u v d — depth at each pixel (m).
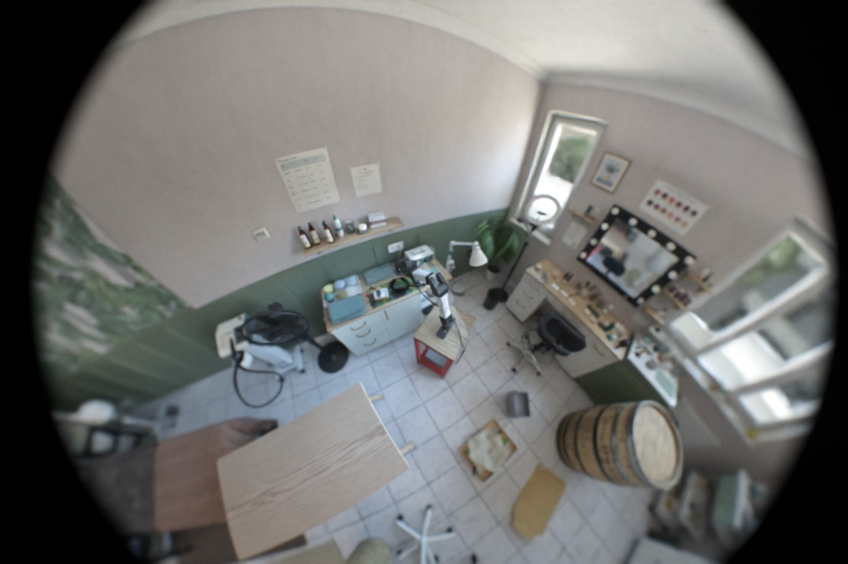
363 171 0.978
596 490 0.804
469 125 1.077
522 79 0.914
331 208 1.029
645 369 0.885
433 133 1.013
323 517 0.433
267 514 0.364
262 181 0.676
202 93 0.257
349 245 1.305
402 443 1.222
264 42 0.270
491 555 0.583
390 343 1.894
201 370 1.096
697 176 0.466
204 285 0.745
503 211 1.922
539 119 1.250
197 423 0.872
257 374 1.426
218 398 1.126
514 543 0.631
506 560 0.541
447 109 0.921
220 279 0.809
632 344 1.064
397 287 1.445
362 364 1.699
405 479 1.017
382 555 0.524
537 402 1.470
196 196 0.484
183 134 0.298
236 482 0.415
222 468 0.432
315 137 0.694
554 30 0.399
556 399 1.474
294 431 0.698
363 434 0.757
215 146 0.426
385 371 1.672
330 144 0.763
